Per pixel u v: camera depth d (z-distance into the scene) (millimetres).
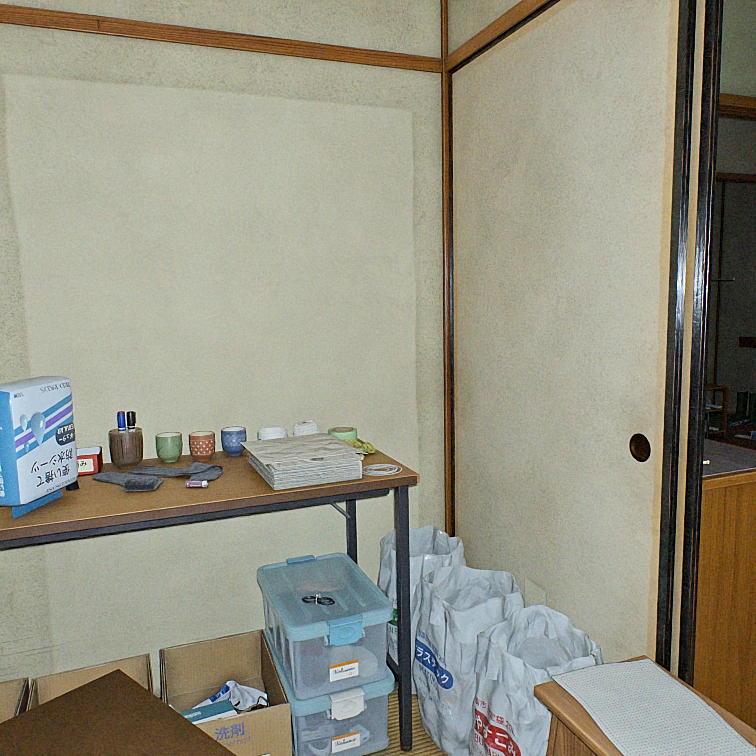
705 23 1220
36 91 1694
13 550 1795
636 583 1447
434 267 2165
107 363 1830
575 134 1537
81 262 1777
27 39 1674
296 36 1919
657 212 1321
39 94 1697
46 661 1859
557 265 1633
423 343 2182
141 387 1870
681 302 1291
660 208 1313
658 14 1285
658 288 1331
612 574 1519
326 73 1963
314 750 1721
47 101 1705
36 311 1751
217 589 2018
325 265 2028
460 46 1979
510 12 1725
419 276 2149
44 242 1739
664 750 1068
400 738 1747
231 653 1851
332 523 2134
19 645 1828
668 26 1264
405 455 2204
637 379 1403
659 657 1394
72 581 1861
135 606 1933
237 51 1863
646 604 1423
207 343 1924
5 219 1700
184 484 1587
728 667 1568
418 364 2184
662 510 1358
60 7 1692
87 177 1759
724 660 1560
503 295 1873
